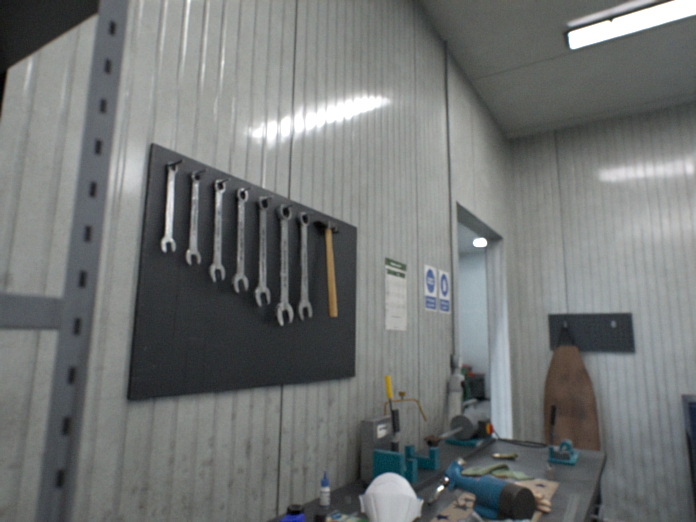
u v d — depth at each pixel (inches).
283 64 58.69
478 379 442.75
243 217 48.88
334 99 68.49
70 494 18.64
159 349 39.77
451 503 54.75
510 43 115.41
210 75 47.99
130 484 37.08
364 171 74.49
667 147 142.62
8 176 31.50
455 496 52.47
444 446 81.34
